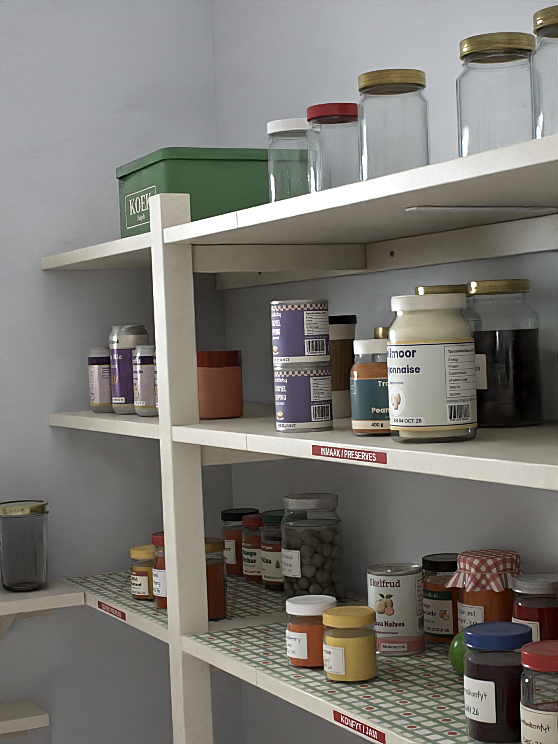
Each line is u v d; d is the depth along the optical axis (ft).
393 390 4.820
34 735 8.104
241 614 6.838
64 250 8.168
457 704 5.029
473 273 6.194
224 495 8.647
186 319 6.415
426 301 4.743
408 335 4.760
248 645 6.140
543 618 5.376
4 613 7.451
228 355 6.743
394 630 5.804
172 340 6.384
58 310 8.154
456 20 6.213
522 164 3.907
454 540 6.441
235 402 6.773
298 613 5.640
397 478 6.873
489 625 4.644
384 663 5.699
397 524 6.895
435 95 6.396
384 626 5.817
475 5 6.077
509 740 4.481
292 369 5.564
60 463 8.165
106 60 8.278
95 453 8.263
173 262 6.384
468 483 6.313
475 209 5.077
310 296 7.604
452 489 6.434
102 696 8.292
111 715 8.319
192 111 8.532
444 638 5.974
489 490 6.167
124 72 8.330
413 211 5.193
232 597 7.298
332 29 7.233
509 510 6.039
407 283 6.697
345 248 6.836
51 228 8.131
